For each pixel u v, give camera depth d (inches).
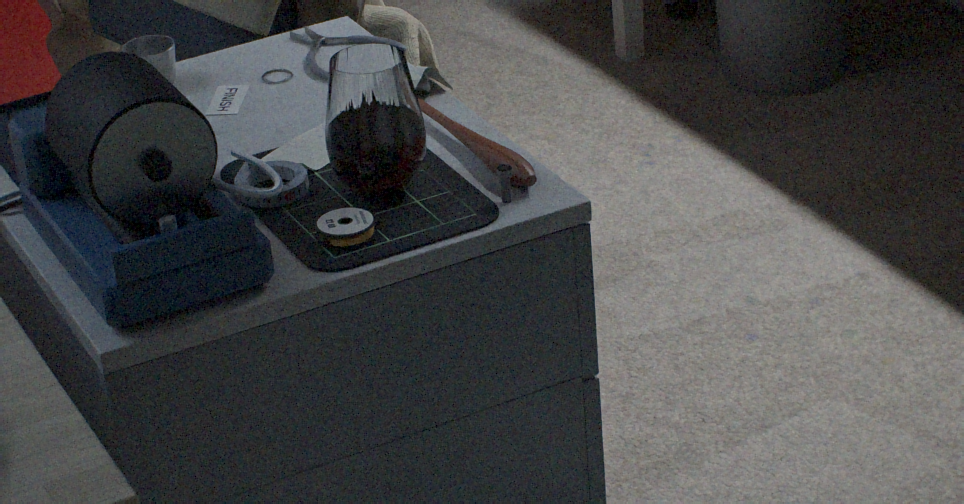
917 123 144.39
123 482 62.13
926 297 125.14
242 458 72.45
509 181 74.61
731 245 132.17
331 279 71.33
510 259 74.12
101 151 68.50
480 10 166.33
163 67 84.86
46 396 66.44
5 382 67.33
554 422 77.92
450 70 157.24
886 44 155.59
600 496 80.50
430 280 72.97
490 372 75.70
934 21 158.49
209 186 73.94
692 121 147.13
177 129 69.40
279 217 75.09
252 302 70.44
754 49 148.19
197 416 70.97
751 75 149.44
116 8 107.46
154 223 70.53
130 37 107.37
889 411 115.42
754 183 138.81
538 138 146.68
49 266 73.60
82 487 62.05
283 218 75.01
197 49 103.26
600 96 151.58
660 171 141.21
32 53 126.00
